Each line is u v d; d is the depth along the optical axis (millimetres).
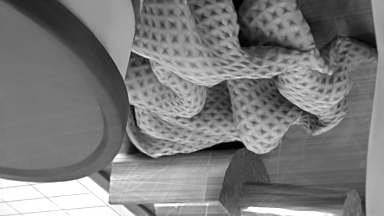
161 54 430
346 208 548
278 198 570
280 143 587
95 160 356
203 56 424
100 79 309
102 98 317
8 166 386
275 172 618
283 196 569
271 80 513
